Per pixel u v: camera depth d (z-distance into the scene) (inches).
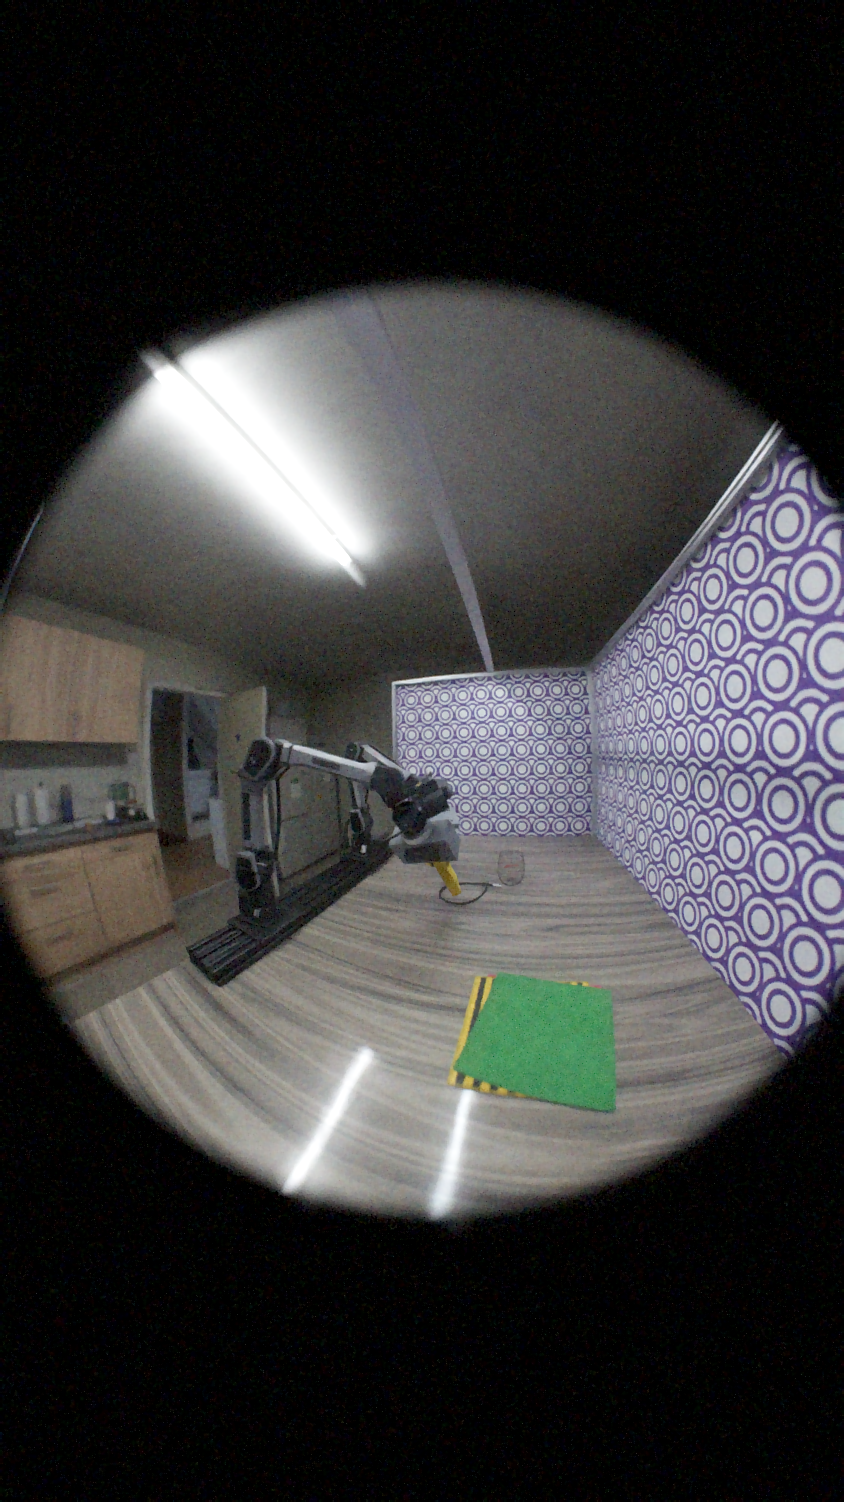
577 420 17.75
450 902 26.43
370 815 38.46
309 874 99.37
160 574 35.45
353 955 17.71
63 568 18.33
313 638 86.61
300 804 104.51
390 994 13.86
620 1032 8.61
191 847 109.08
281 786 94.25
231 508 27.75
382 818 135.11
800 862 6.00
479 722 50.88
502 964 16.62
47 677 22.65
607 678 36.47
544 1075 7.20
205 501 24.29
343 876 29.77
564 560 48.79
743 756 11.12
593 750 44.15
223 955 13.13
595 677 42.19
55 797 28.16
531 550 46.84
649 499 27.26
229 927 16.53
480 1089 6.98
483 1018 11.54
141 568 31.15
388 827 134.29
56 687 25.12
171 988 9.39
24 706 17.93
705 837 14.61
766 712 9.02
